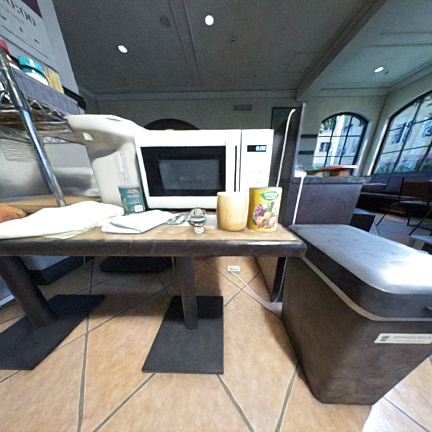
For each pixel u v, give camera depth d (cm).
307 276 50.8
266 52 240.8
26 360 58.7
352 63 264.9
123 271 117.7
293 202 66.1
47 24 105.9
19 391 51.9
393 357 36.1
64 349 64.8
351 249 40.4
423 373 56.0
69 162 120.9
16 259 61.9
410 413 46.4
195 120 374.0
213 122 374.9
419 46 229.9
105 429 43.8
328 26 200.6
